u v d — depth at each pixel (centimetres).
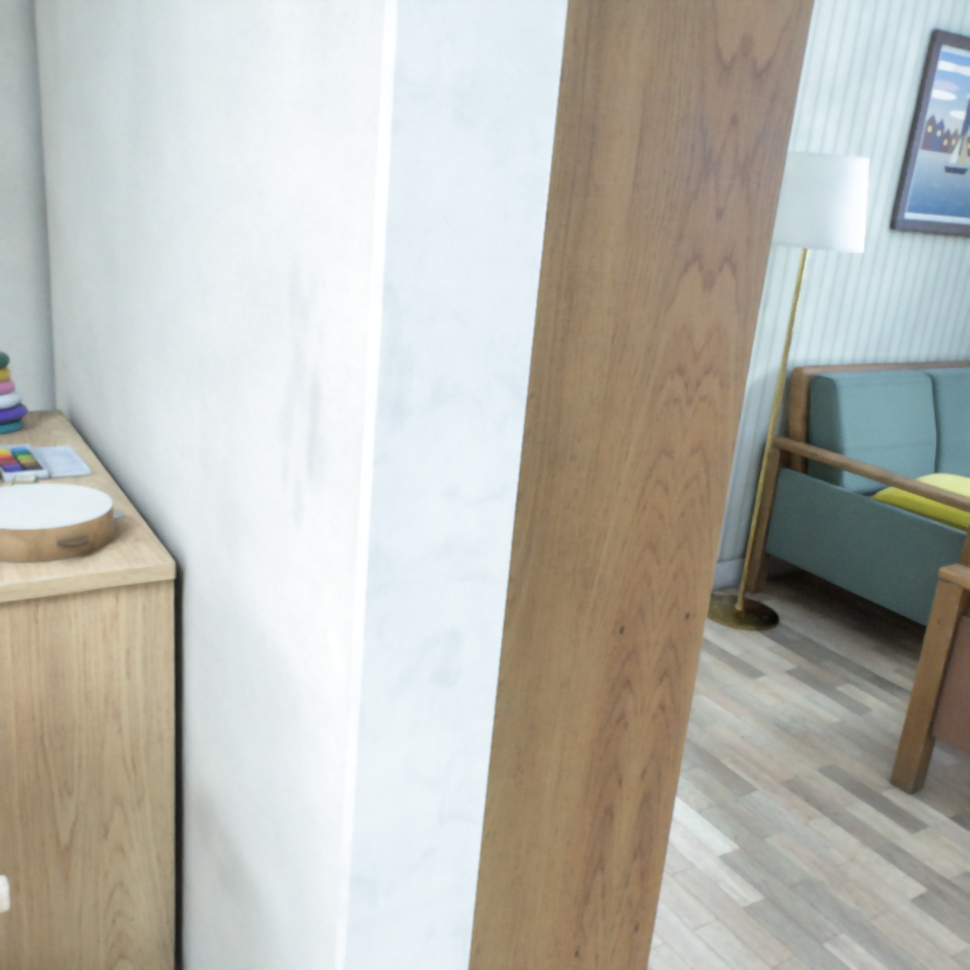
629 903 122.1
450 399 81.8
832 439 336.3
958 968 189.8
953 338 396.4
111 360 165.1
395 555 83.6
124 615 133.3
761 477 328.3
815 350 353.8
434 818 95.6
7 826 133.6
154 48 125.2
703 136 91.6
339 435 86.1
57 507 135.9
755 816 230.1
